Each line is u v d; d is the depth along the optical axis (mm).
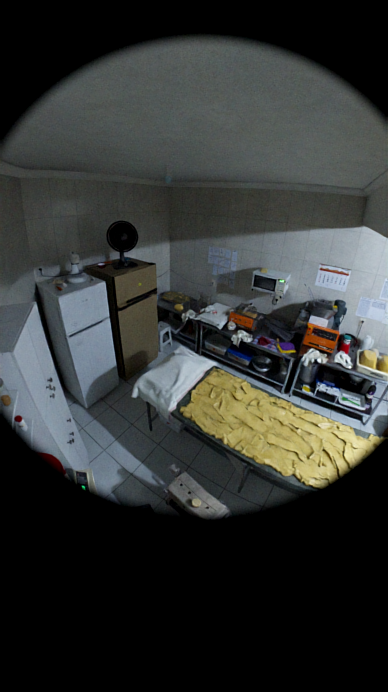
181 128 891
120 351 2997
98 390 2763
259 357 3543
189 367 2291
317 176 1956
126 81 486
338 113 578
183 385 2119
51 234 2468
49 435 1150
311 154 1157
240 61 389
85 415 2596
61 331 2280
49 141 1028
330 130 740
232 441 1669
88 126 842
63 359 2546
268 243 3330
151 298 3244
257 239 3408
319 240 2925
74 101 578
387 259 2517
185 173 2553
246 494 1838
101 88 513
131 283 2835
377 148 827
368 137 723
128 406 2812
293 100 549
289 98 540
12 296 1670
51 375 1486
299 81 439
